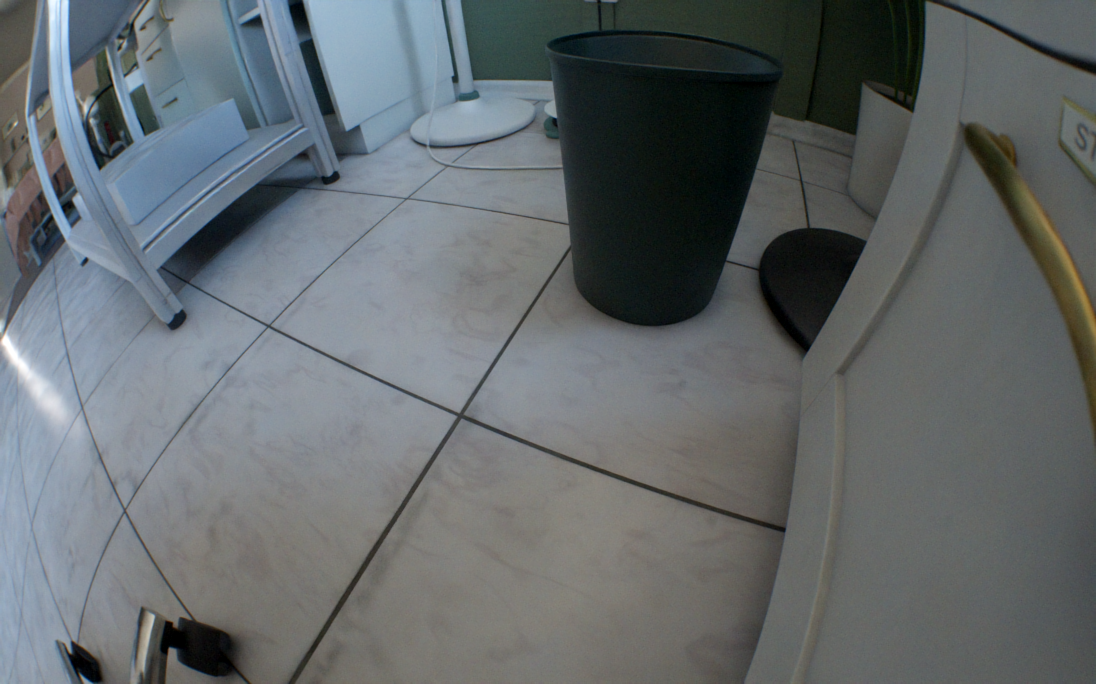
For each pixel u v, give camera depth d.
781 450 0.323
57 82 0.154
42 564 0.202
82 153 0.275
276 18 0.497
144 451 0.370
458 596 0.273
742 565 0.264
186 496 0.332
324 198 0.735
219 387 0.432
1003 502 0.051
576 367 0.408
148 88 1.325
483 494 0.329
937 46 0.087
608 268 0.394
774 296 0.419
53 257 1.171
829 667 0.102
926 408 0.116
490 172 0.714
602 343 0.425
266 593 0.270
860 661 0.085
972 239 0.095
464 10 0.887
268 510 0.324
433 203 0.657
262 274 0.584
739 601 0.246
